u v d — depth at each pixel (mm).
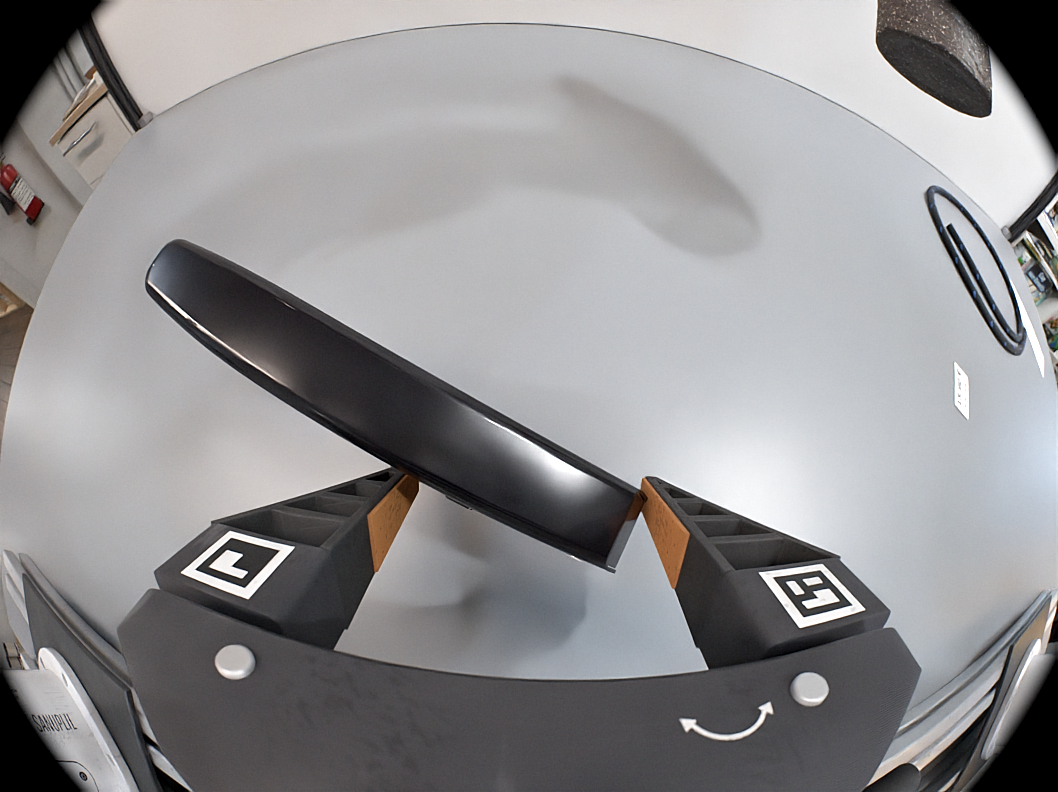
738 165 224
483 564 155
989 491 156
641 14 261
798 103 268
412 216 203
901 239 218
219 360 179
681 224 204
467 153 219
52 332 192
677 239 201
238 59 273
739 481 164
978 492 157
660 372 178
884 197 233
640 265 195
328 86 257
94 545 144
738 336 184
